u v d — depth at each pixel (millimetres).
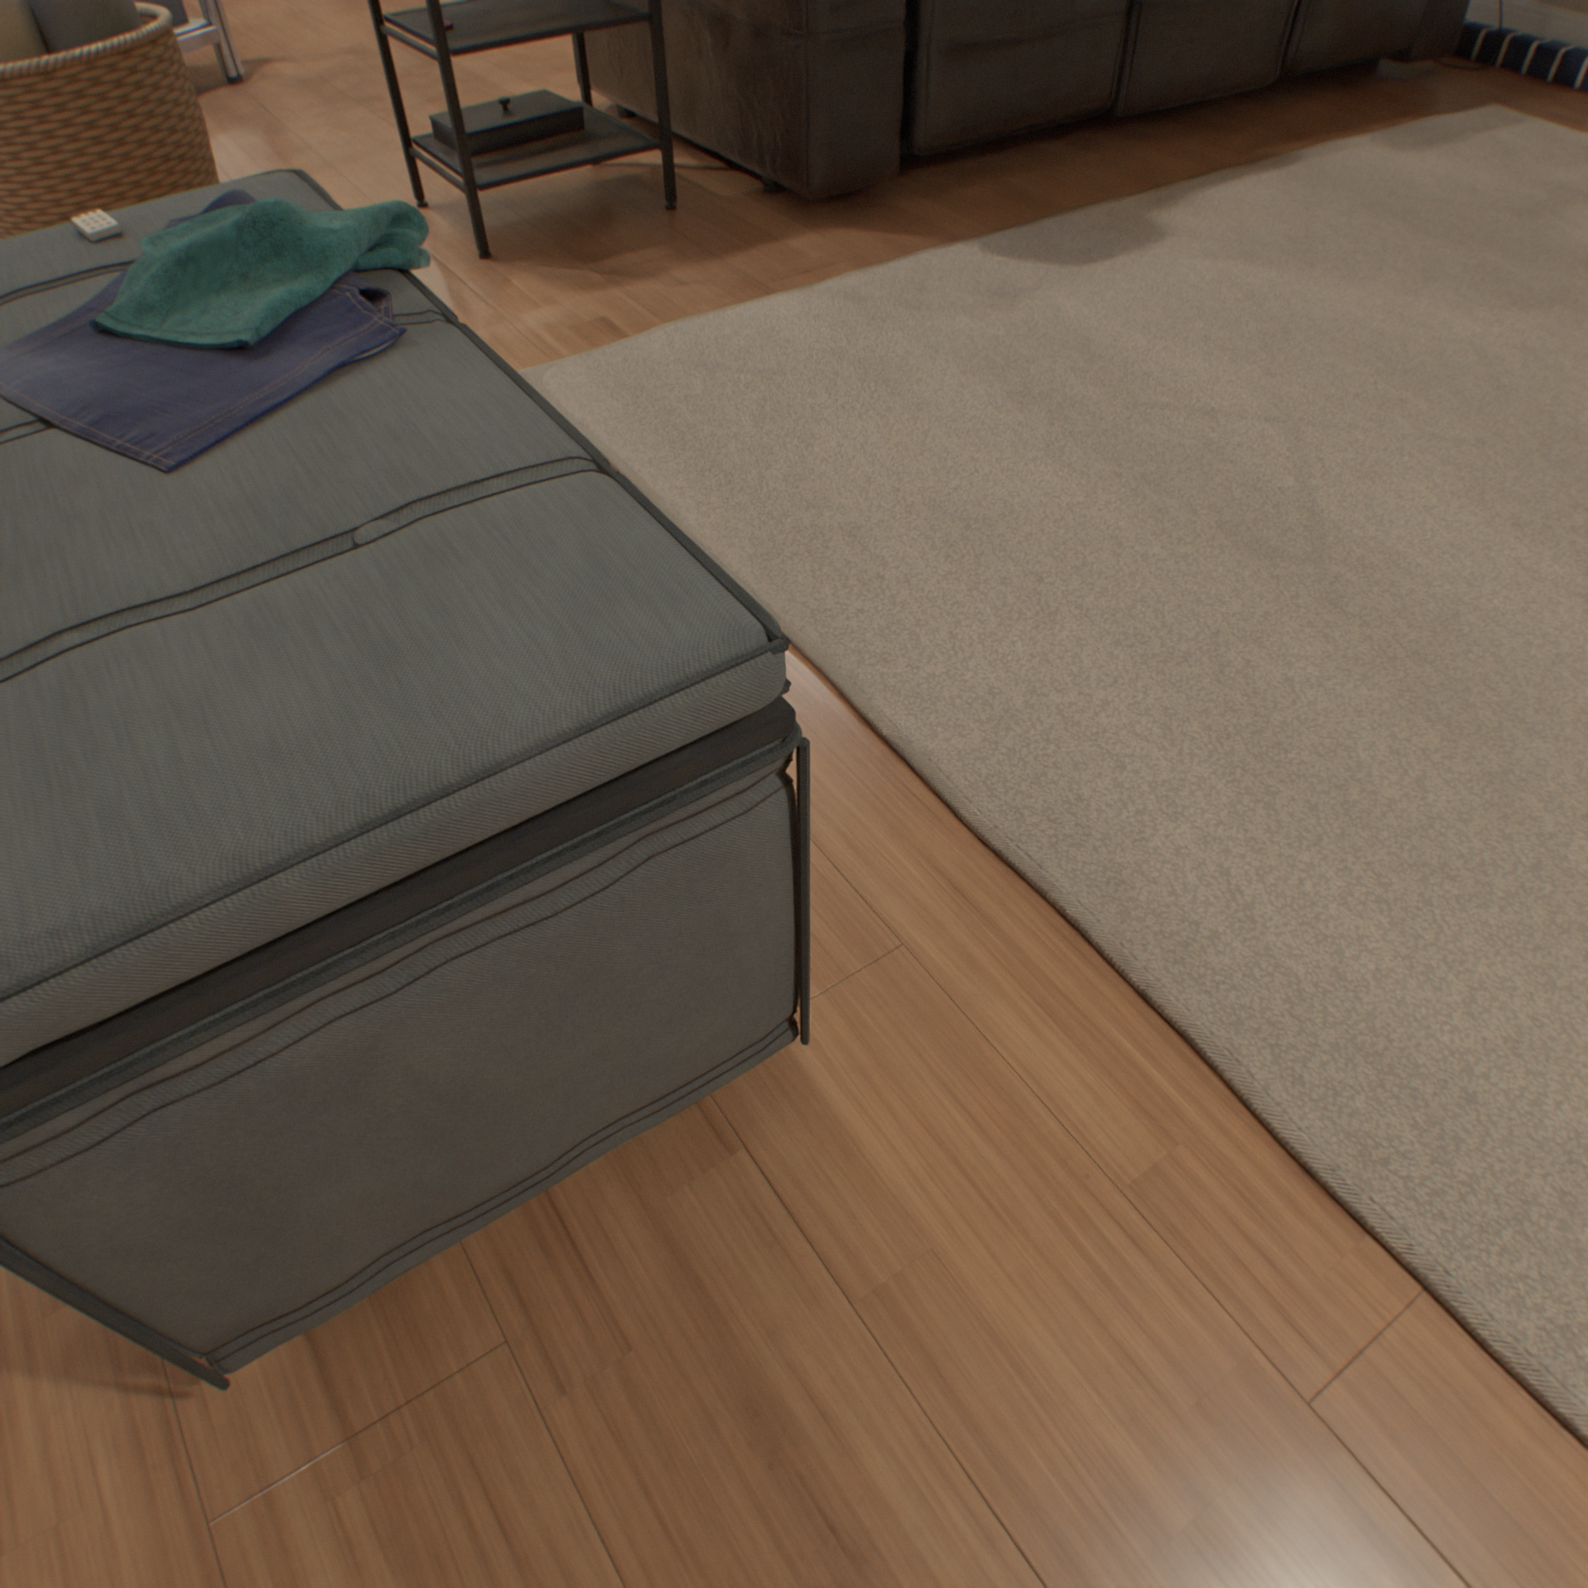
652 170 2038
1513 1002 782
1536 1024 769
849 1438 608
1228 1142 722
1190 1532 570
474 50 1548
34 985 342
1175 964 807
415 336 630
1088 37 1850
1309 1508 575
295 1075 444
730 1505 586
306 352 604
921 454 1305
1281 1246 674
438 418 557
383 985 447
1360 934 826
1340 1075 743
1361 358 1468
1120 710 999
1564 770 938
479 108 1843
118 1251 453
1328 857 878
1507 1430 596
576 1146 635
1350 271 1672
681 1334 648
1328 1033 767
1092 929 831
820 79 1654
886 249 1750
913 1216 695
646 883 503
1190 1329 642
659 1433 611
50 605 457
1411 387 1412
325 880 380
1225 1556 561
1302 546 1169
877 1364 634
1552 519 1202
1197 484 1253
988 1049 775
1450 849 881
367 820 387
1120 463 1286
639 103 2109
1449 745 962
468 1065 508
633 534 490
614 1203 704
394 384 584
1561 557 1153
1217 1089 749
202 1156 443
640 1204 703
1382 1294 652
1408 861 873
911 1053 774
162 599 463
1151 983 797
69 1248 436
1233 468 1276
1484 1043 760
